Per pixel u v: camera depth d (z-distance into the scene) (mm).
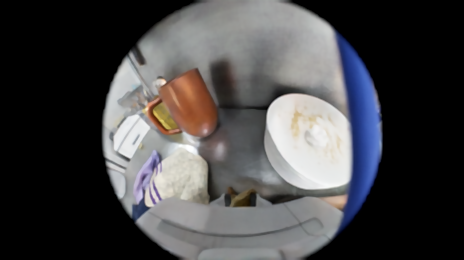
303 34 81
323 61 107
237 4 55
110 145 443
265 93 233
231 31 109
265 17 74
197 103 149
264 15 71
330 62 100
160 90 100
